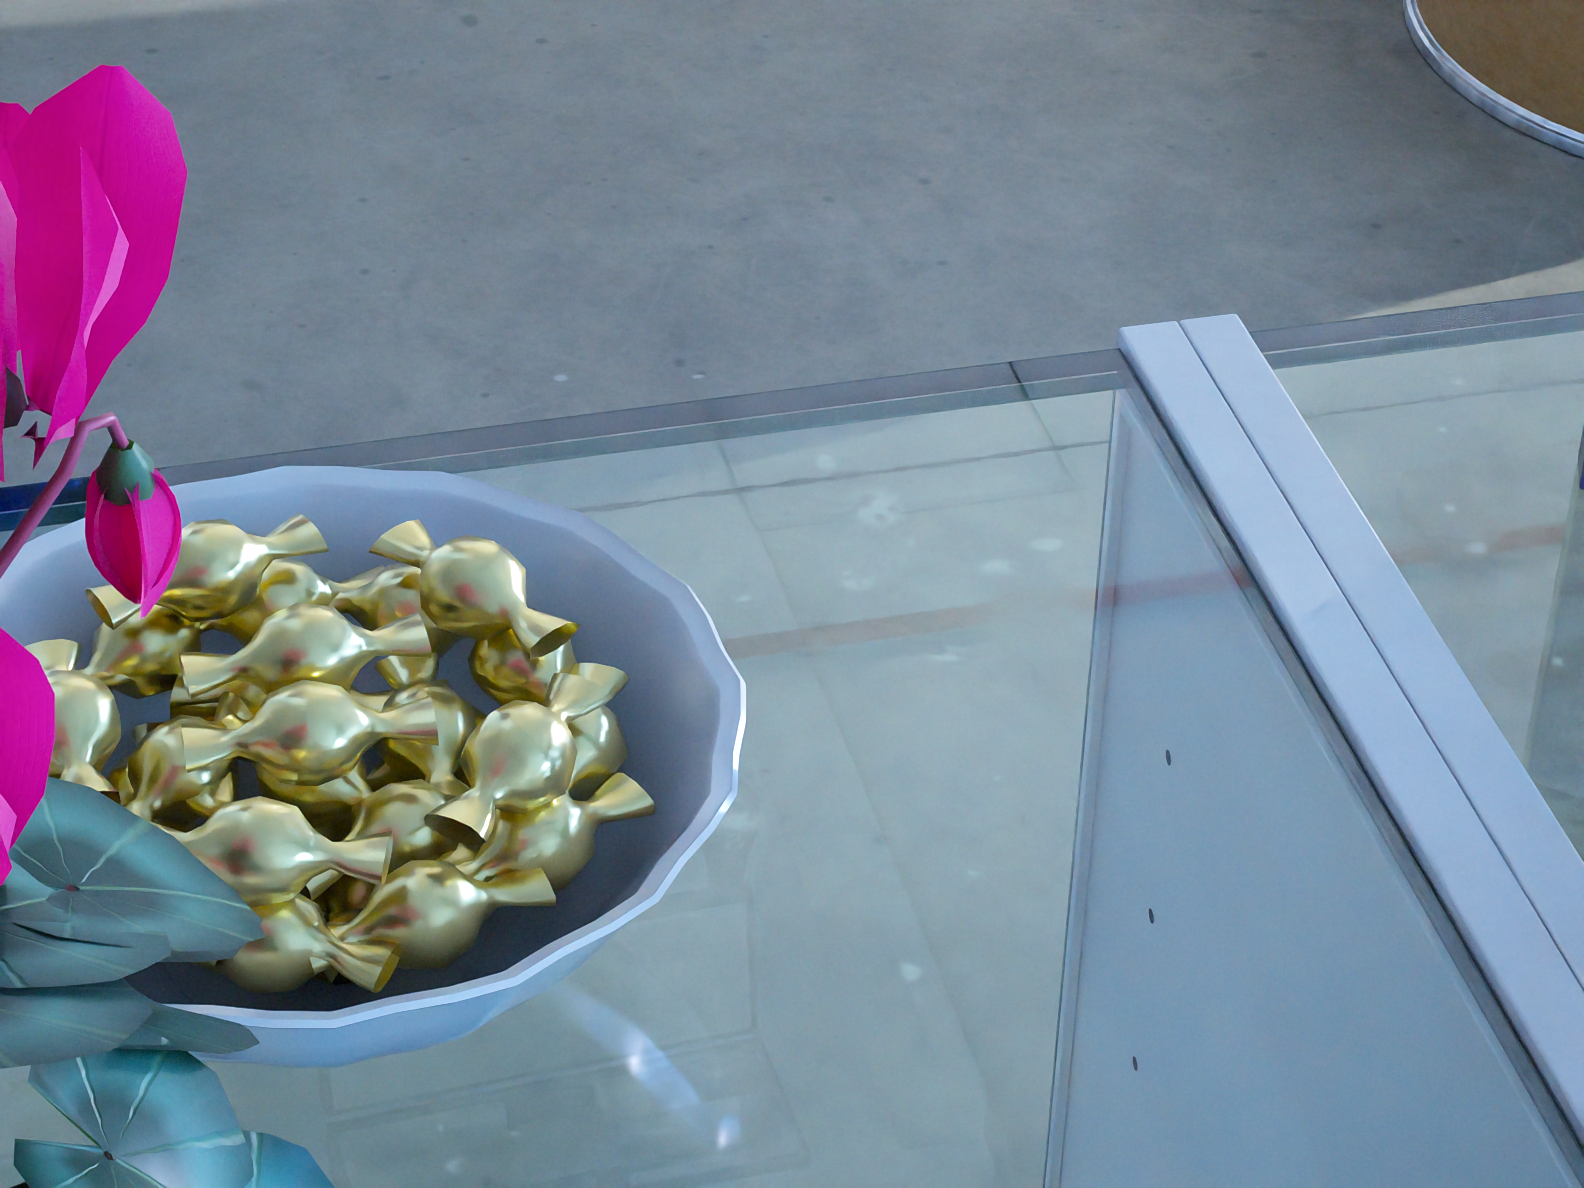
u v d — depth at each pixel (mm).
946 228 2944
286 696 806
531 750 796
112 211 456
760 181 2998
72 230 470
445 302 2843
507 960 841
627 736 867
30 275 474
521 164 3013
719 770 818
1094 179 3011
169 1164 619
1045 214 2965
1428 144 3068
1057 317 2842
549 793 802
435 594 848
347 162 3011
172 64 3138
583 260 2896
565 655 859
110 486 553
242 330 2807
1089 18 3234
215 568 849
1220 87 3139
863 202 2974
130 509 555
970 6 3247
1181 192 2997
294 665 823
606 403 2736
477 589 844
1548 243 2944
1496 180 3022
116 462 552
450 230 2928
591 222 2942
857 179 3003
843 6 3243
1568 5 3001
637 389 2751
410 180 2990
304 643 824
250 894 773
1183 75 3154
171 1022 651
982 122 3082
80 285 472
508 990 770
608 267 2888
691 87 3121
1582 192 3010
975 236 2935
